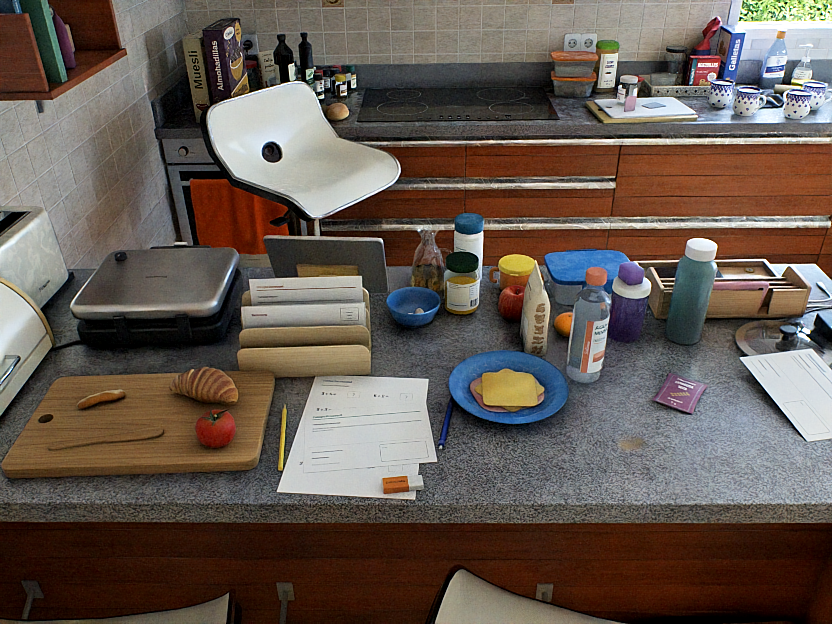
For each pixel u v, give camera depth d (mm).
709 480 1079
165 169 2899
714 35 3131
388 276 1643
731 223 2949
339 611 1664
